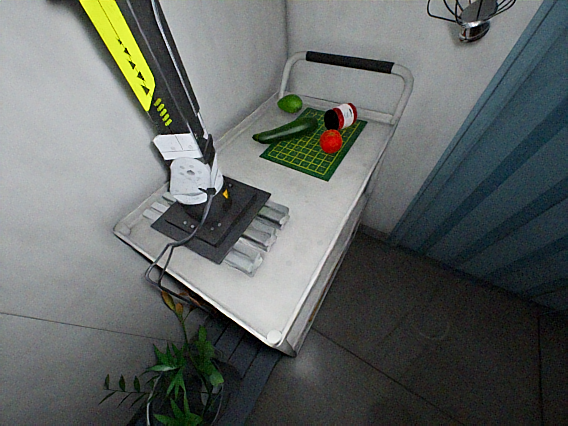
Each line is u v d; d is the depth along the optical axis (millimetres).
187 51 486
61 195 394
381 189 1041
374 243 1327
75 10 323
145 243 468
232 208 431
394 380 938
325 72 778
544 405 862
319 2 640
